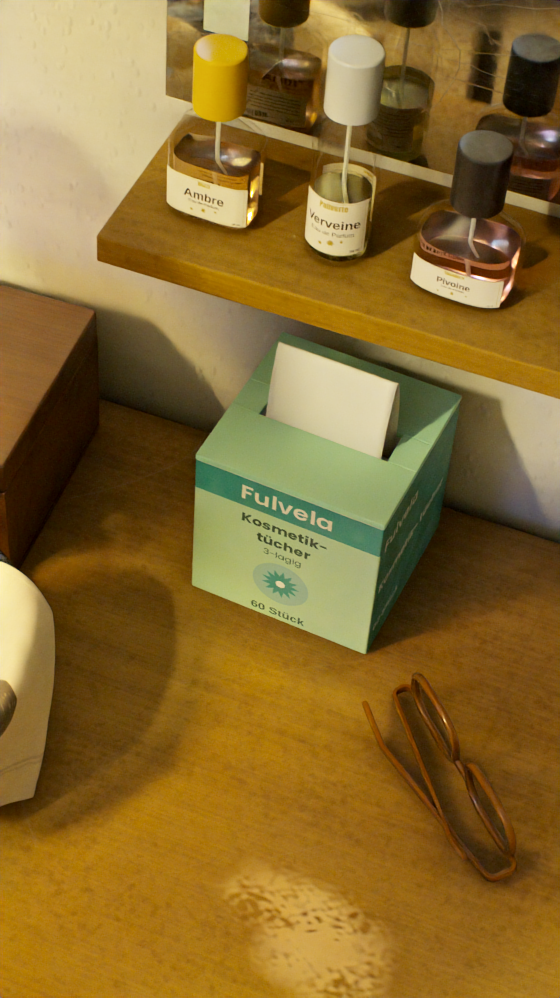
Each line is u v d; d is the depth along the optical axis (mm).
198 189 997
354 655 1130
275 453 1075
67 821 1044
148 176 1043
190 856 1033
